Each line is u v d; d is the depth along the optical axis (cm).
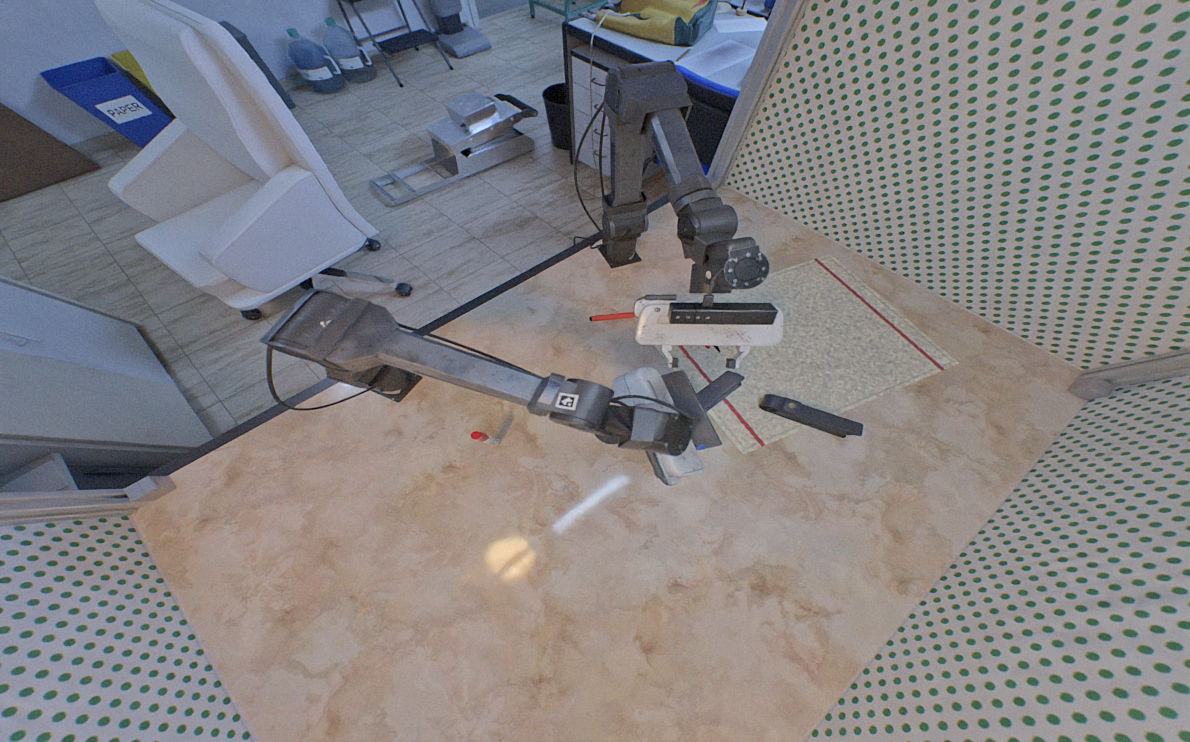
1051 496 58.3
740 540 61.3
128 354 144.7
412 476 65.7
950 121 60.5
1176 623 36.4
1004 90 54.1
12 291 126.8
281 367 159.6
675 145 46.8
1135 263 58.5
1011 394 72.8
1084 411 69.9
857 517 62.9
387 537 61.4
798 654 54.6
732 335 51.6
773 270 86.6
